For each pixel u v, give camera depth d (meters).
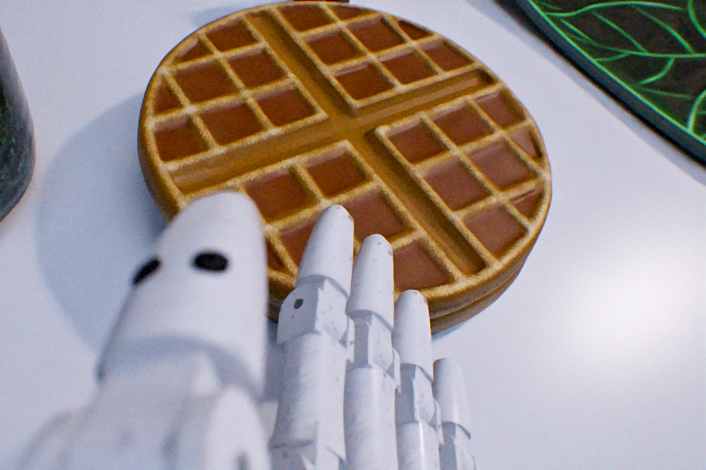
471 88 0.249
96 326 0.204
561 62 0.329
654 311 0.237
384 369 0.133
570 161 0.282
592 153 0.287
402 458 0.126
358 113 0.230
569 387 0.213
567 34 0.326
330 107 0.232
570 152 0.286
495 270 0.190
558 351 0.221
